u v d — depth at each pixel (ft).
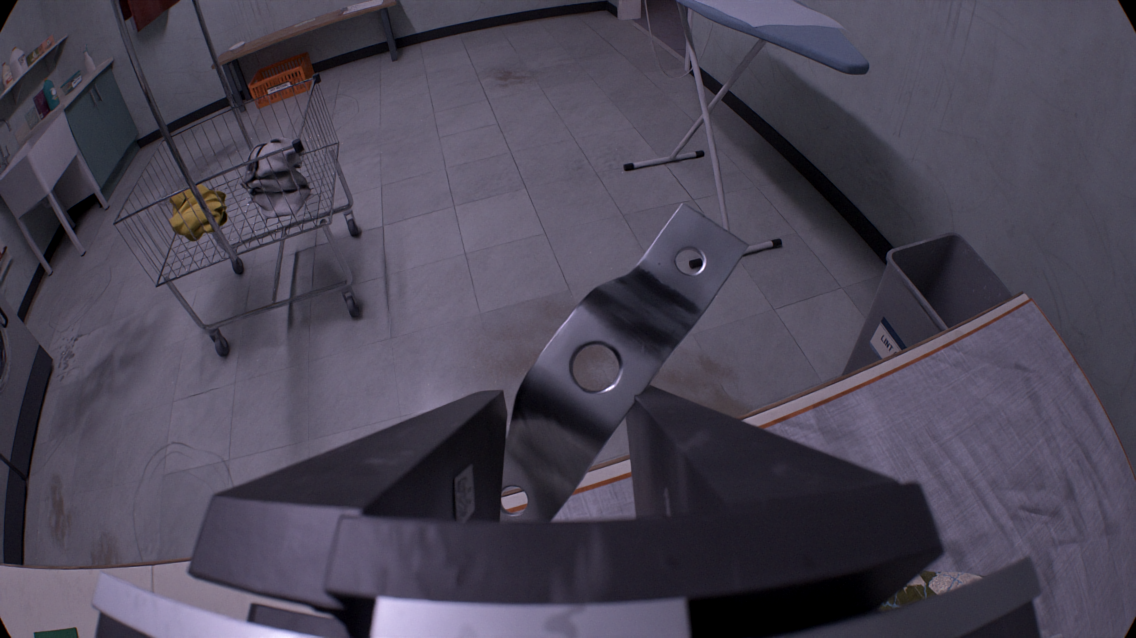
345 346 5.357
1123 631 0.566
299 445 4.602
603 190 6.775
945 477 1.140
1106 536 0.856
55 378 5.277
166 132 3.243
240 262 6.216
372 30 10.623
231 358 5.340
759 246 5.852
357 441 0.244
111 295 6.336
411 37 11.067
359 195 7.137
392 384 5.016
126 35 2.454
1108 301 2.570
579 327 0.407
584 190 6.796
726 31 7.451
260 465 4.460
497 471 0.400
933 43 3.787
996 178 3.652
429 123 8.351
